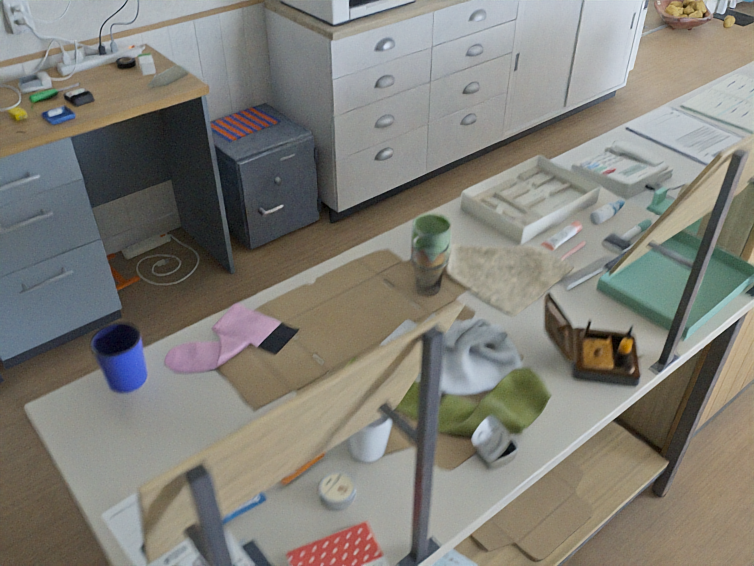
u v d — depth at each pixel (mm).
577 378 1305
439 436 1207
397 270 1555
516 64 3324
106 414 1252
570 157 2014
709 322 1426
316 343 1381
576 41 3502
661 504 2017
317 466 1165
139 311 2659
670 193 1867
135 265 2873
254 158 2678
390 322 1427
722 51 4551
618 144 1974
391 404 971
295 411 691
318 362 1343
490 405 1236
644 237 1199
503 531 1768
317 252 2934
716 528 1958
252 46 2868
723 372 1992
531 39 3287
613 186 1854
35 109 2175
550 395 1251
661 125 2153
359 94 2757
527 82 3430
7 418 2268
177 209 3031
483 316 1443
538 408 1248
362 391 801
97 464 1170
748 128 2128
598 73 3753
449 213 1730
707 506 2011
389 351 733
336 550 1043
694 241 1604
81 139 2581
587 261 1581
